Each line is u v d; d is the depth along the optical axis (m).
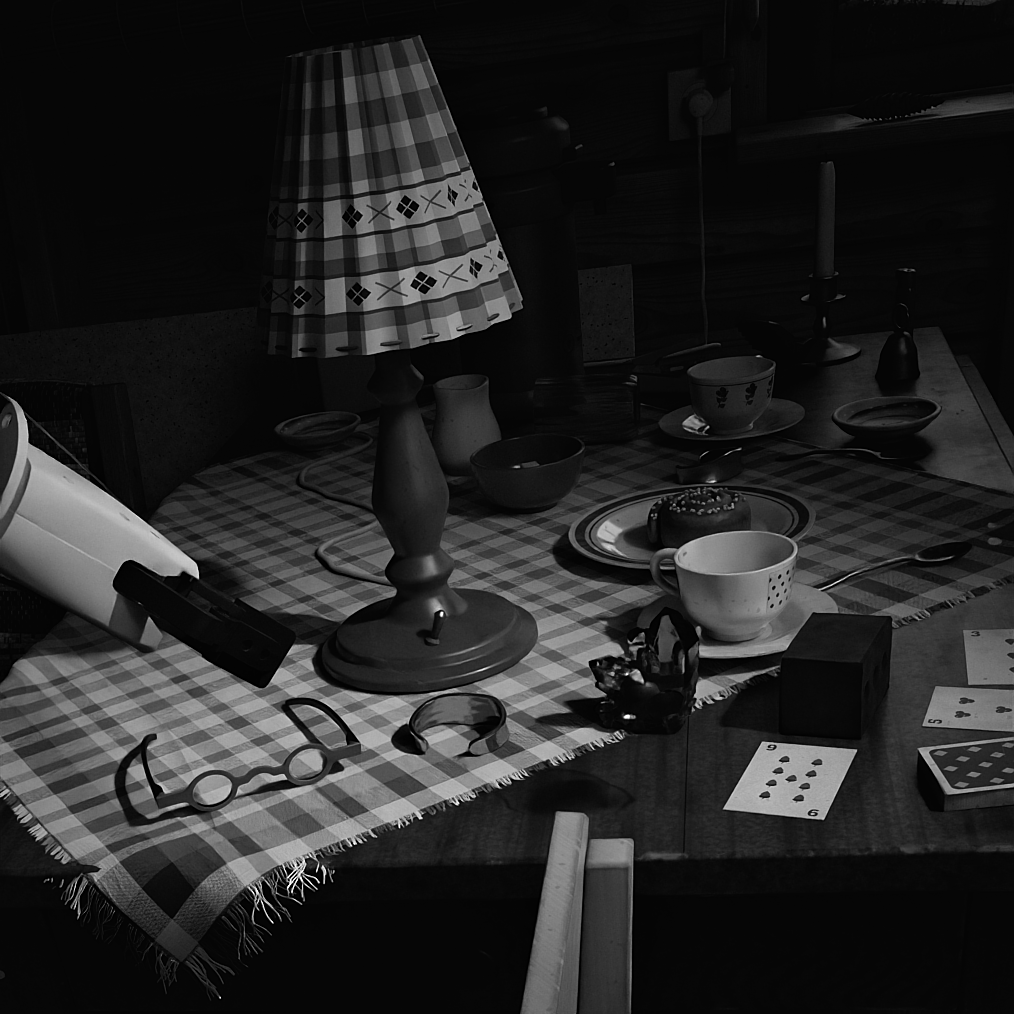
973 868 0.813
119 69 2.160
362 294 0.917
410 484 1.038
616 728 0.980
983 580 1.096
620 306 1.858
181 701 1.115
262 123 2.167
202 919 0.903
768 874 0.838
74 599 0.640
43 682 1.184
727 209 2.123
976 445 1.348
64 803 1.001
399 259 0.911
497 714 0.998
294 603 1.253
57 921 1.026
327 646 1.134
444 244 0.921
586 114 2.087
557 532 1.308
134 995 1.053
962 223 2.081
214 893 0.896
